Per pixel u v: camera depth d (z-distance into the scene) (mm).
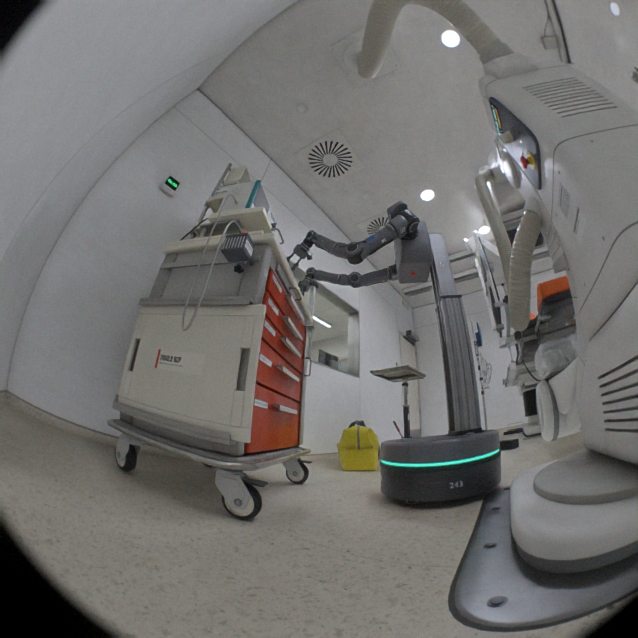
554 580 101
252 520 507
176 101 1507
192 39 647
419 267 1356
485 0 1018
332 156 2713
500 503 532
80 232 889
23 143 152
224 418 610
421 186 3058
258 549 342
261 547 354
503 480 795
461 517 514
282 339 1041
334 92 2052
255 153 2474
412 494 694
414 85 1947
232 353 711
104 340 941
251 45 1540
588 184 318
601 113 315
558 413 952
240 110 2139
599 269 357
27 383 450
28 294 538
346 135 2486
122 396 633
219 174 1973
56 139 297
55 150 327
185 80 1191
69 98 235
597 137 312
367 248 1252
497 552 261
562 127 375
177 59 728
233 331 748
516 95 494
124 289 1117
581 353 707
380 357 3799
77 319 819
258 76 1838
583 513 181
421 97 2053
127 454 559
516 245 781
